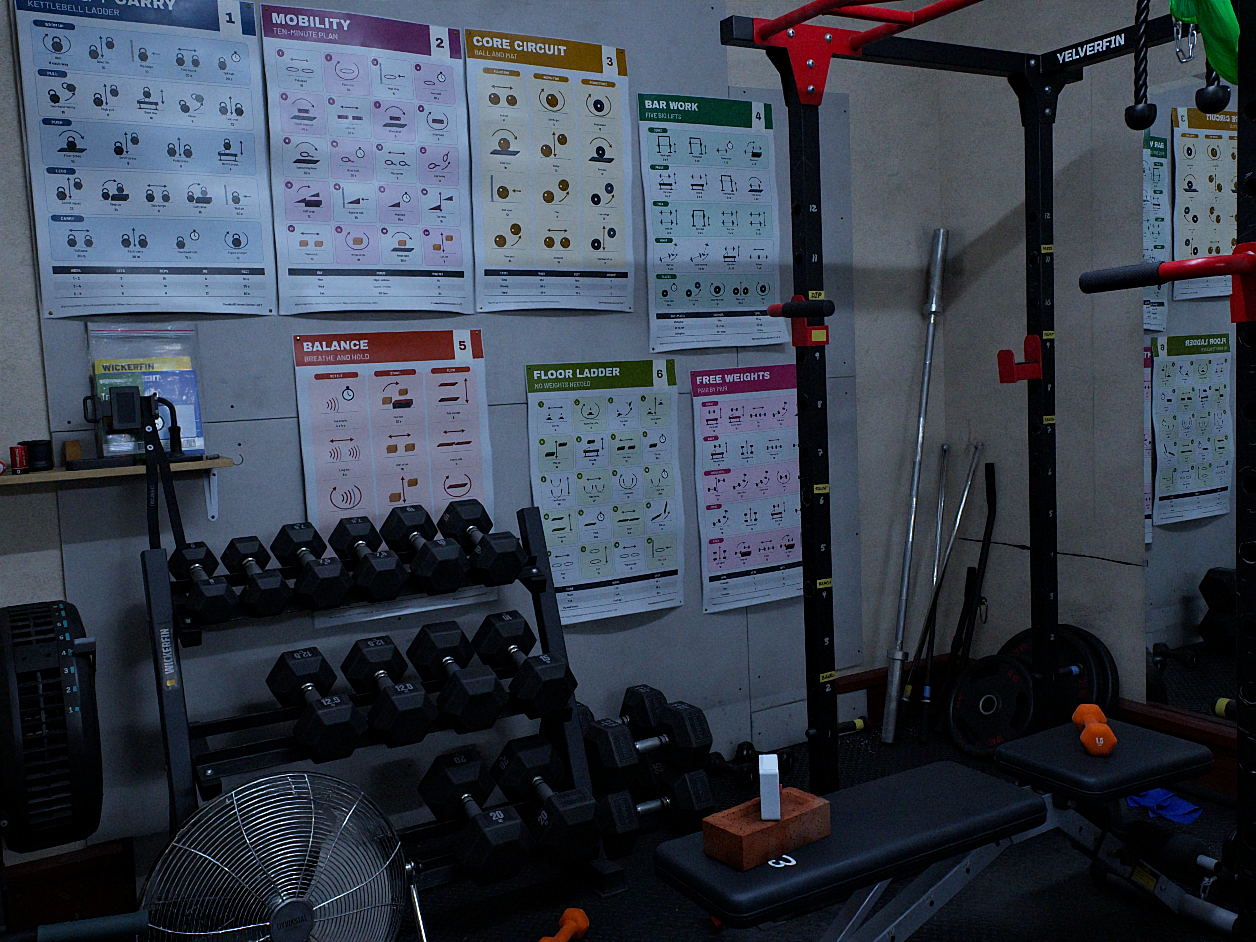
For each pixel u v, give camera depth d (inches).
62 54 104.13
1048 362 118.09
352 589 108.60
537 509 120.68
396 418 121.27
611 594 134.75
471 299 125.04
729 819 79.13
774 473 146.51
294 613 117.61
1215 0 65.30
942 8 93.14
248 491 114.70
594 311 132.99
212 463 105.64
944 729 152.38
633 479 135.78
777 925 103.68
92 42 105.32
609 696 136.72
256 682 116.09
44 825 88.02
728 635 144.92
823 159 148.43
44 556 106.48
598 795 119.30
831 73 148.99
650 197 135.16
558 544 131.40
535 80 127.23
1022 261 148.47
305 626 118.24
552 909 108.82
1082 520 143.81
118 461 101.91
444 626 113.37
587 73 130.36
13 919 106.04
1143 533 136.58
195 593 98.64
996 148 150.62
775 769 77.73
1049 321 117.84
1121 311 136.66
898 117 155.03
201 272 110.69
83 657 89.30
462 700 104.66
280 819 87.02
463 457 125.32
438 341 123.20
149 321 109.36
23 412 105.01
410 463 122.14
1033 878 110.96
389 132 119.30
